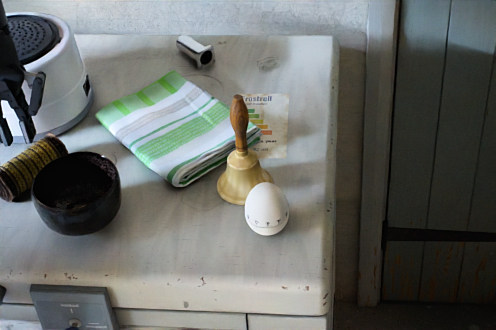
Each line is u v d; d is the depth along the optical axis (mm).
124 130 1323
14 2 1664
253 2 1614
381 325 2104
